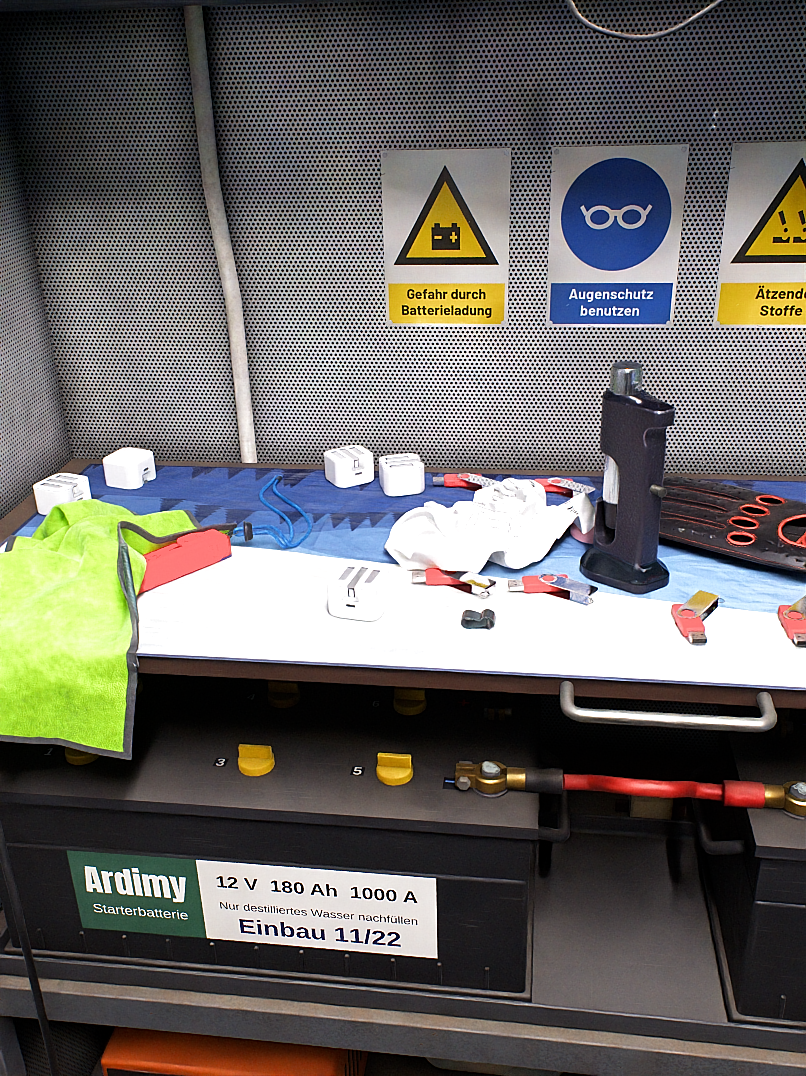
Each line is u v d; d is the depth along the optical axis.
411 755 0.947
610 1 0.948
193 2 0.922
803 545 0.876
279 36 0.998
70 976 0.992
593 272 1.052
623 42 0.961
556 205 1.029
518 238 1.048
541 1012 0.927
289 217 1.071
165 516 0.979
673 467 1.131
